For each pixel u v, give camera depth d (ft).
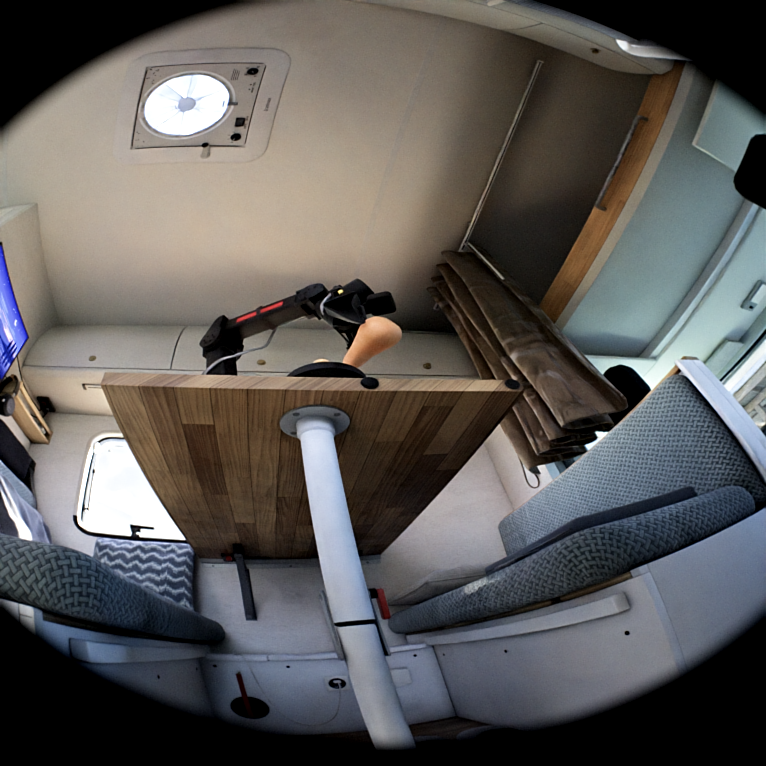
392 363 5.287
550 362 3.743
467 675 2.069
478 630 1.974
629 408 3.809
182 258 4.715
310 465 1.648
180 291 5.095
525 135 4.638
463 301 4.998
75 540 3.240
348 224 4.812
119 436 4.635
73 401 4.406
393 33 2.784
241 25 2.384
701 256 3.724
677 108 2.289
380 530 3.318
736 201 3.116
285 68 2.989
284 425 1.865
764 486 1.747
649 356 4.812
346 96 3.436
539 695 1.344
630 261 3.673
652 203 3.120
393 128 3.855
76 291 4.656
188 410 1.696
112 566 2.854
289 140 3.781
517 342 4.016
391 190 4.523
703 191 3.014
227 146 3.672
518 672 1.592
